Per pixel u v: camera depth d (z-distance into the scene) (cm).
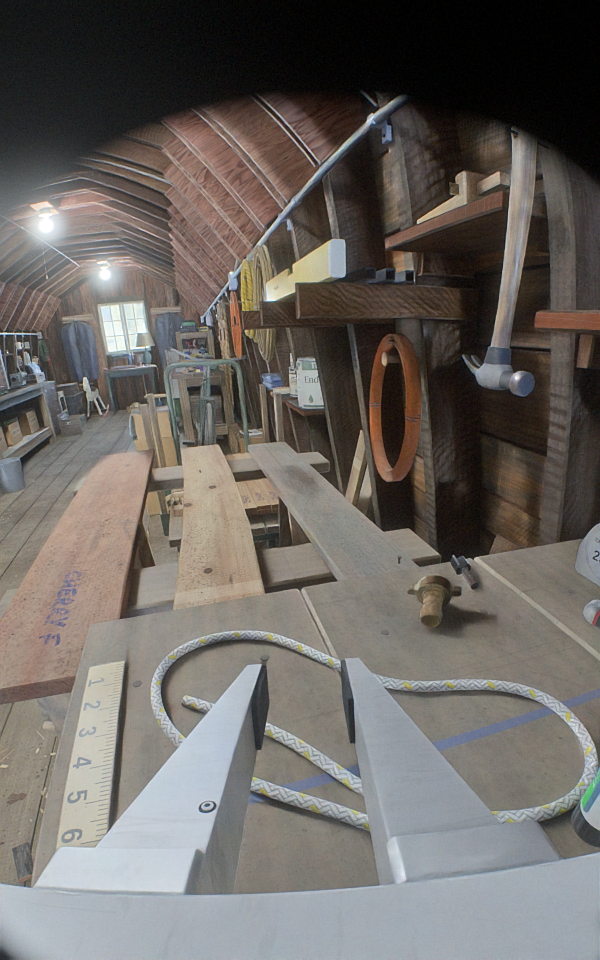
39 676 49.3
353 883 19.7
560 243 44.7
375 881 19.8
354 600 41.5
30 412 483.9
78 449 492.8
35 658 52.2
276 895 5.2
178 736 26.8
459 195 51.8
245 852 21.2
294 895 5.2
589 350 48.1
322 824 22.5
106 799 23.1
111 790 23.7
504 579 44.4
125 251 501.9
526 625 37.3
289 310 106.9
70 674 49.6
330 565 74.2
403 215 72.5
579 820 20.9
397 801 8.6
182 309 721.6
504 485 96.0
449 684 30.5
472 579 42.7
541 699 29.0
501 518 101.2
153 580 73.9
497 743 26.7
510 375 48.7
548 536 66.8
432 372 87.3
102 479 120.4
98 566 73.6
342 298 73.6
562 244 44.5
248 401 453.7
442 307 79.2
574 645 34.7
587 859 5.3
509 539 97.8
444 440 95.9
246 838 21.8
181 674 33.0
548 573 45.2
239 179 146.8
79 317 668.4
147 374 757.3
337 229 102.0
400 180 68.6
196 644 35.2
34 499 336.0
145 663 34.1
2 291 445.5
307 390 168.7
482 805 8.2
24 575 222.8
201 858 6.9
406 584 43.9
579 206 41.0
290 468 123.9
